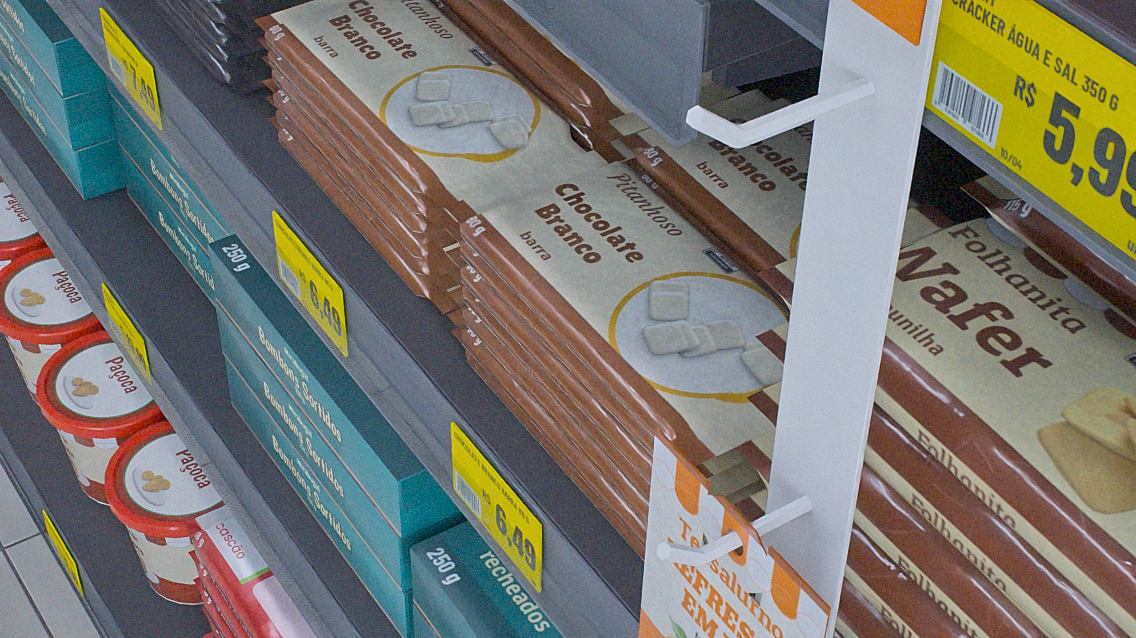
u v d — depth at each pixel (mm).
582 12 523
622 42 510
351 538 984
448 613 891
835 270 444
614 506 667
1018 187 381
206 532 1216
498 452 712
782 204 707
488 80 788
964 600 493
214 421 1092
